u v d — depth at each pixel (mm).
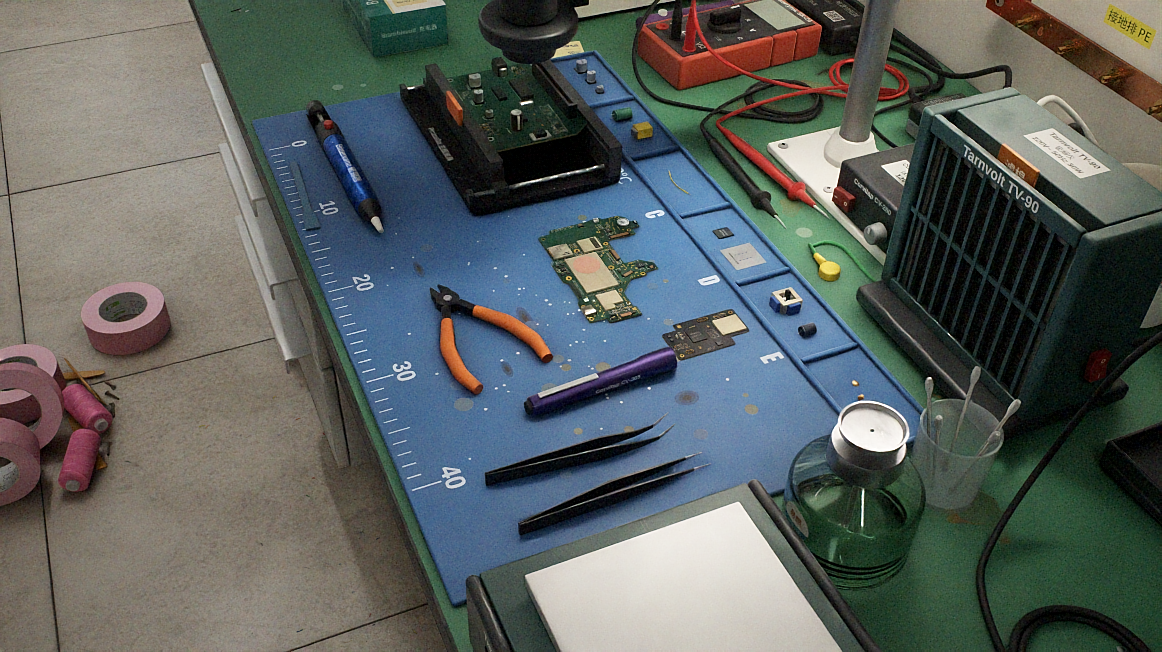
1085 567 653
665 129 983
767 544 567
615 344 780
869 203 856
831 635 544
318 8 1156
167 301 1968
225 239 2102
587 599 540
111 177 2243
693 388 750
